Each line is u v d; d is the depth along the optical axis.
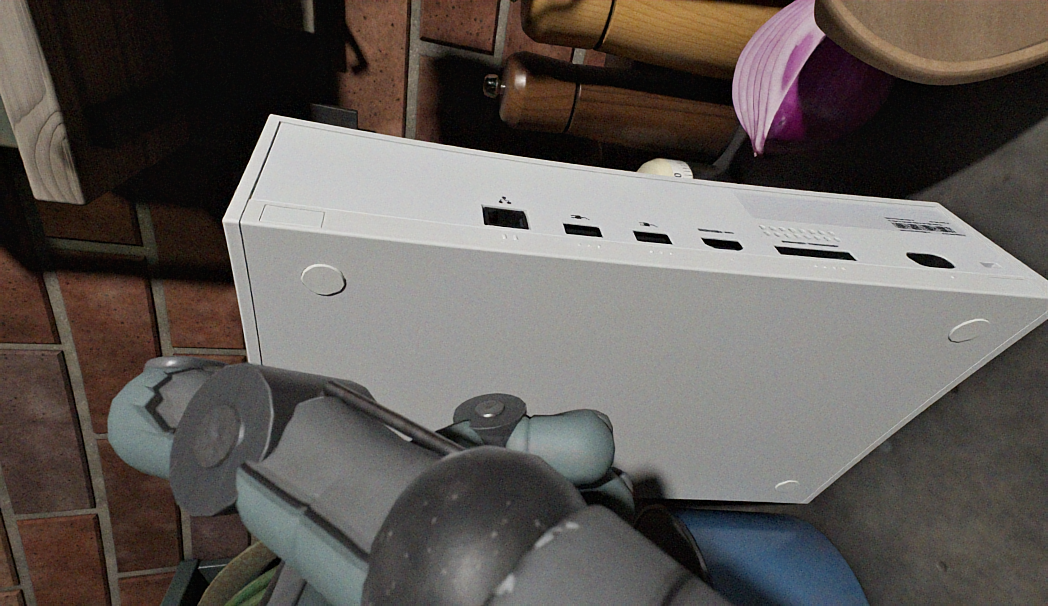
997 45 0.199
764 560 0.271
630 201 0.199
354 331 0.174
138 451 0.087
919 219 0.234
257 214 0.146
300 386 0.079
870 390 0.234
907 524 0.257
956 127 0.250
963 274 0.206
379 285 0.162
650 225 0.189
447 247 0.156
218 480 0.073
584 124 0.373
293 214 0.150
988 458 0.229
